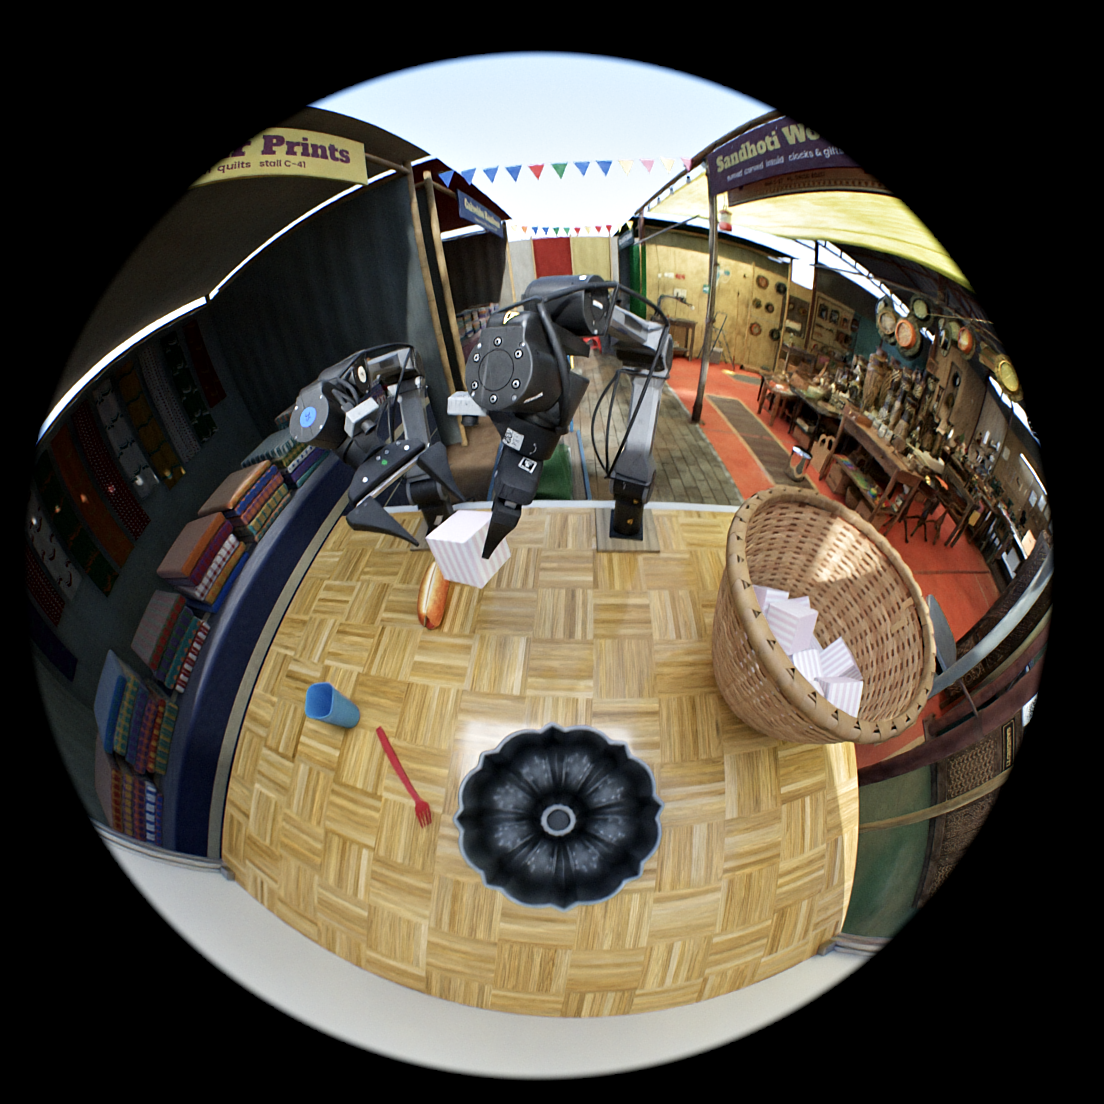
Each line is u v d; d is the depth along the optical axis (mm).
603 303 205
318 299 1556
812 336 3567
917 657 193
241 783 363
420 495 659
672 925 219
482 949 216
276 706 494
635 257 3171
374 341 1955
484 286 4186
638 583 631
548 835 308
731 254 3084
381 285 1565
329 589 696
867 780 547
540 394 198
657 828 278
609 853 318
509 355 177
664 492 2128
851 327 2921
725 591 339
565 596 628
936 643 516
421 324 1871
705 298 3790
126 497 935
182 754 415
